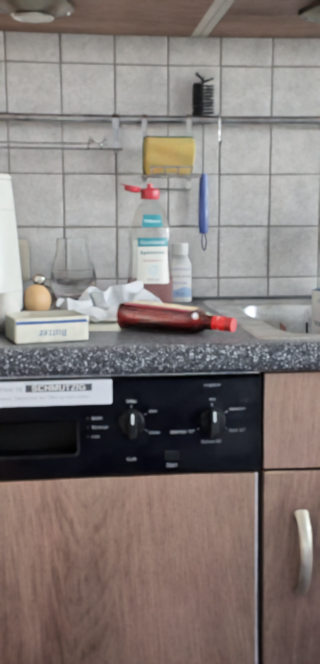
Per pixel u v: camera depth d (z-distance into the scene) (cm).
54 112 159.8
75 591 111.5
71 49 158.8
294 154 165.8
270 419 111.8
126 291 139.4
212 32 157.0
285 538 113.9
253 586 114.2
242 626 114.7
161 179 163.5
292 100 164.6
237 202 165.7
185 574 112.9
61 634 111.9
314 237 168.2
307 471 113.3
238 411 111.0
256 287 168.1
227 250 166.6
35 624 111.4
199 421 110.2
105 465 109.8
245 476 112.3
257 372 110.1
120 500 110.8
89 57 159.3
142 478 110.8
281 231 167.3
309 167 166.5
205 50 161.6
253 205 166.1
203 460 111.2
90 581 111.6
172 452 110.2
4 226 124.7
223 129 163.7
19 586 110.6
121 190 162.9
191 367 107.9
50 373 106.1
